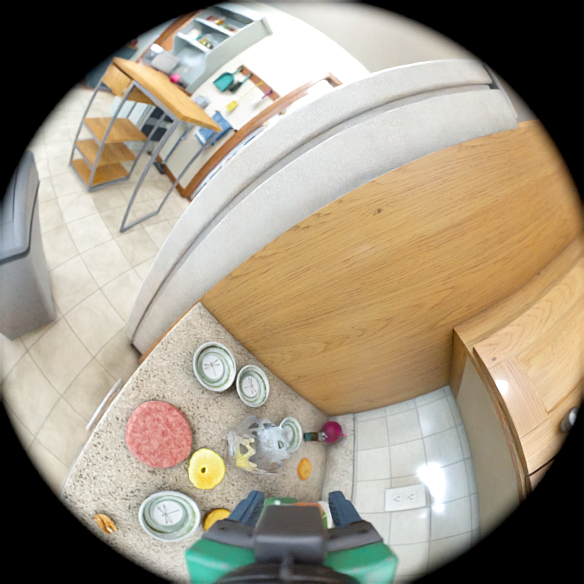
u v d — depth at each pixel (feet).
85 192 1.808
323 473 1.249
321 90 3.582
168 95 1.145
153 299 1.501
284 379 1.486
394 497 0.704
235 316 1.151
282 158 0.713
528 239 0.393
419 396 1.395
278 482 0.856
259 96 2.909
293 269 0.891
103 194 2.325
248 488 0.677
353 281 0.866
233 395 1.022
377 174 0.649
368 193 0.621
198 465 0.564
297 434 1.238
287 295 0.985
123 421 0.418
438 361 1.076
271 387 1.350
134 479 0.286
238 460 0.707
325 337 1.111
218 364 1.017
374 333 1.026
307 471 1.095
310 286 0.928
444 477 0.590
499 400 0.364
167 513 0.259
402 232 0.677
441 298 0.801
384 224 0.679
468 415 0.736
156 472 0.390
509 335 0.477
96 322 1.921
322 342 1.141
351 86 0.393
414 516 0.448
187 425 0.637
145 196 3.640
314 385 1.466
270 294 1.001
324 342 1.138
